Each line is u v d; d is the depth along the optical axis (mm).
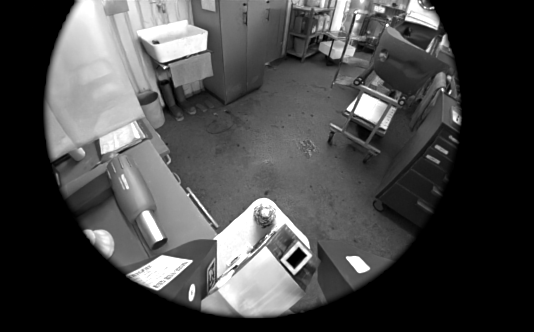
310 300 808
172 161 1509
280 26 2813
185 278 61
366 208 1227
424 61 959
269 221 144
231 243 148
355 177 1431
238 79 2007
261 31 1897
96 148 669
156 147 696
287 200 1285
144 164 488
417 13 2584
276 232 98
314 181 1405
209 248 90
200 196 1288
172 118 1923
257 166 1500
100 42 1309
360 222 1151
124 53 1498
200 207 478
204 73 1648
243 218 160
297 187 1364
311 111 2082
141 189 368
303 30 2974
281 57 3243
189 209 402
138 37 1502
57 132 702
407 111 2139
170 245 340
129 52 1515
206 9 1534
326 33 2851
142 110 1606
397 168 1056
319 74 2793
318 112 2071
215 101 2179
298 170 1481
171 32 1676
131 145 689
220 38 1605
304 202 1274
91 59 1316
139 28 1478
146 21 1491
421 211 909
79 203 336
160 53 1351
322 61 3183
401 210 1021
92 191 361
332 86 2453
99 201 371
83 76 1113
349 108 1612
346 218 1178
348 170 1483
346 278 58
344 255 78
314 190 1346
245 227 155
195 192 1309
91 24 1197
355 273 60
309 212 1217
